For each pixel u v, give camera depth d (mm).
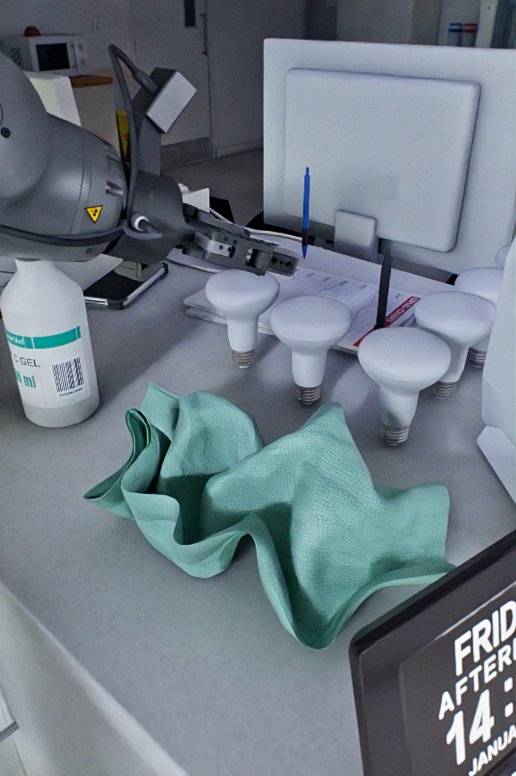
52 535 501
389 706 264
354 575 449
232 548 443
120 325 818
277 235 1113
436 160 954
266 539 409
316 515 421
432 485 476
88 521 514
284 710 377
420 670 275
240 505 477
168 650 412
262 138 6822
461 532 501
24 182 395
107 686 391
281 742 361
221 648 413
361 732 264
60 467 573
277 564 405
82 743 564
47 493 543
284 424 628
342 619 396
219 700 383
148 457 468
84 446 599
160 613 437
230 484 468
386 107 974
